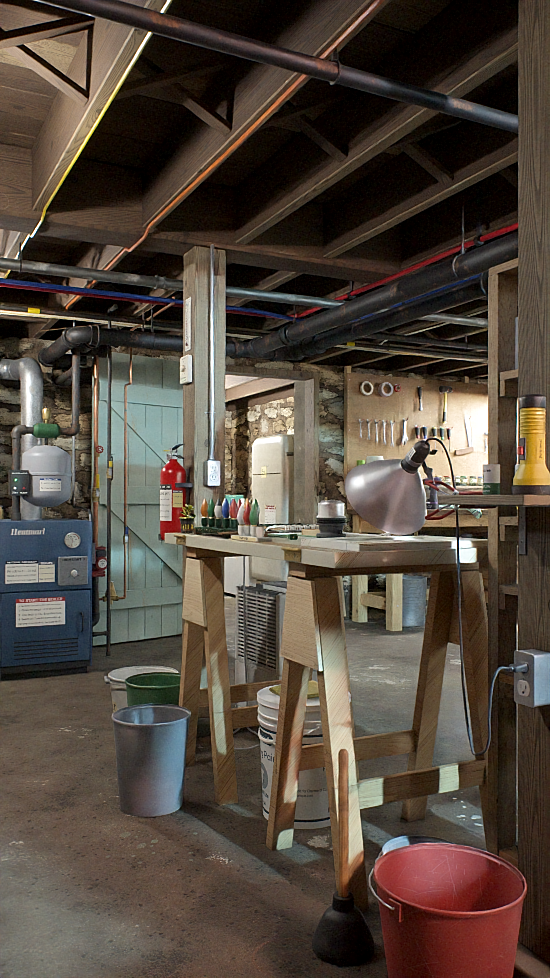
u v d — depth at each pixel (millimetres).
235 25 2240
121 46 1929
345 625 6213
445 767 2063
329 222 3521
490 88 2582
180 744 2490
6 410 5318
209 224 3330
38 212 3020
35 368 4771
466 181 2723
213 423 3341
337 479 6479
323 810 2376
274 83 2146
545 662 1566
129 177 3178
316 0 1945
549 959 1575
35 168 2946
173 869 2105
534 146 1622
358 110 2528
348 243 3386
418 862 1650
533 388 1621
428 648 2337
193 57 2402
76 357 4636
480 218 3189
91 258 3935
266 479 7209
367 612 6577
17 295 4819
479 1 2025
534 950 1611
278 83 2125
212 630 2650
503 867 1581
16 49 2134
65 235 3213
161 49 2360
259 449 7342
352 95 2557
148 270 4446
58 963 1677
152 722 2663
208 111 2364
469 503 1544
